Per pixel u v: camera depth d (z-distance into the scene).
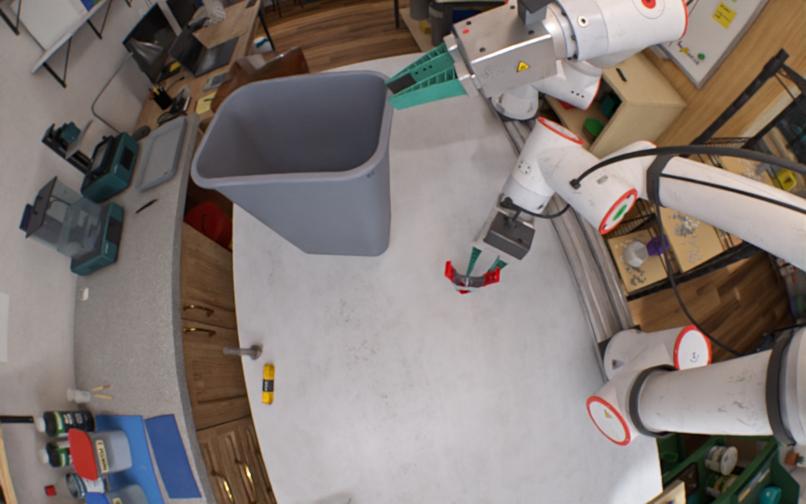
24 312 0.391
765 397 0.126
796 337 0.116
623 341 0.549
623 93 0.730
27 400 0.311
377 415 0.590
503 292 0.681
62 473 0.320
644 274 1.041
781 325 1.363
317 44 2.286
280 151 0.551
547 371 0.618
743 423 0.150
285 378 0.612
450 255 0.711
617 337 0.575
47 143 0.454
